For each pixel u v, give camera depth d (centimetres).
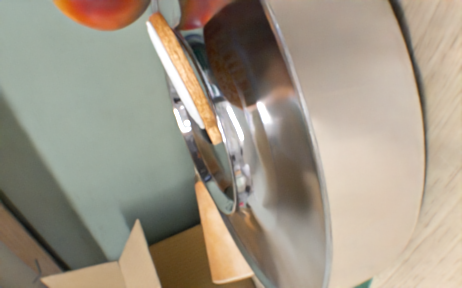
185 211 101.5
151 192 88.0
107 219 88.2
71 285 71.8
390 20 15.9
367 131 15.6
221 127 21.1
